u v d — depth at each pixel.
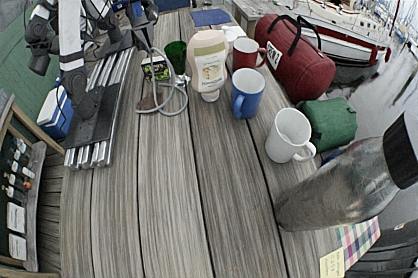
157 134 0.400
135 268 0.240
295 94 0.723
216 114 0.421
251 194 0.314
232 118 0.412
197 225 0.289
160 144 0.385
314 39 2.986
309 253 0.234
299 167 0.334
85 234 0.267
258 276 0.227
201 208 0.310
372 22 2.778
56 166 1.151
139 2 0.357
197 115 0.423
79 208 0.299
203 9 0.816
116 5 3.216
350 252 0.388
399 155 0.053
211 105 0.437
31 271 0.366
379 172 0.073
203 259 0.254
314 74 0.615
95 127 0.367
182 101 0.451
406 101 2.657
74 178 0.341
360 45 2.771
